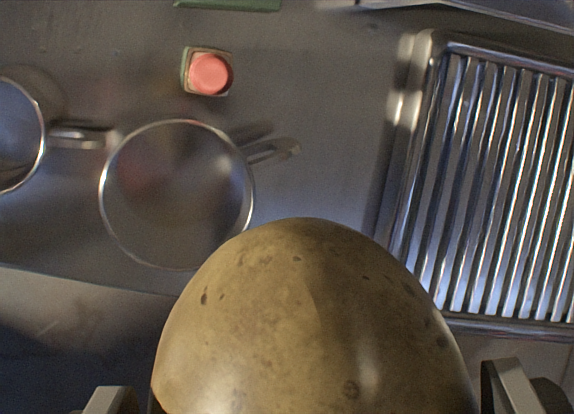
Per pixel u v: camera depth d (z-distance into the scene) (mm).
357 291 145
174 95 480
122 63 474
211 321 145
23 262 474
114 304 1350
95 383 1356
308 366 134
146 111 478
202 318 147
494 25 506
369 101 497
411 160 473
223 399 136
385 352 139
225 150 483
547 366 1486
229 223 443
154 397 150
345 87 494
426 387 140
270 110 489
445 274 488
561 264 523
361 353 136
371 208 503
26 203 472
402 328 145
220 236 438
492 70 481
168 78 478
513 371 141
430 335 150
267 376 134
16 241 473
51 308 1334
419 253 506
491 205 511
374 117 499
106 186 419
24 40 464
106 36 471
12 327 1327
